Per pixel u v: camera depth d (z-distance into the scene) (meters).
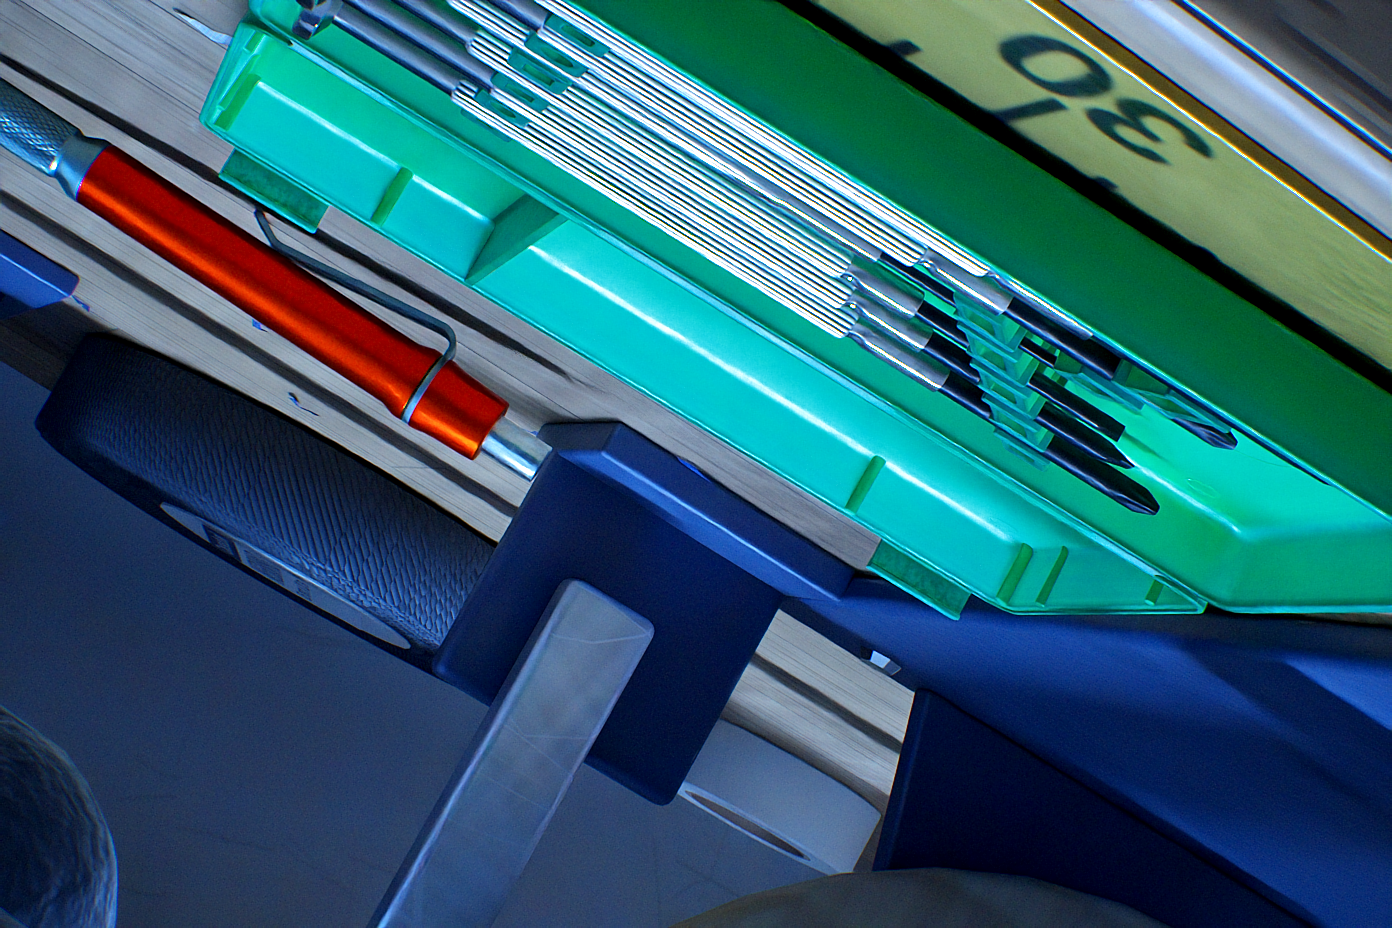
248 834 0.927
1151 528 0.312
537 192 0.302
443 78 0.289
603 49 0.249
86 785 0.118
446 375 0.443
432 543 0.669
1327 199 0.225
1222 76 0.216
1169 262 0.246
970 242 0.241
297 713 0.932
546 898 0.958
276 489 0.661
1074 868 0.514
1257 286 0.248
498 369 0.476
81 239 0.581
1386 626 0.335
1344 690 0.346
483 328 0.451
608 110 0.272
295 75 0.351
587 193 0.301
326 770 0.935
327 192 0.365
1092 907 0.499
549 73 0.265
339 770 0.937
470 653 0.476
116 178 0.444
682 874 0.973
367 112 0.349
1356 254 0.229
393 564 0.666
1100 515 0.311
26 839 0.113
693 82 0.238
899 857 0.504
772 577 0.483
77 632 0.910
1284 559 0.304
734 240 0.285
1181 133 0.225
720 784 0.763
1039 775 0.512
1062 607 0.361
